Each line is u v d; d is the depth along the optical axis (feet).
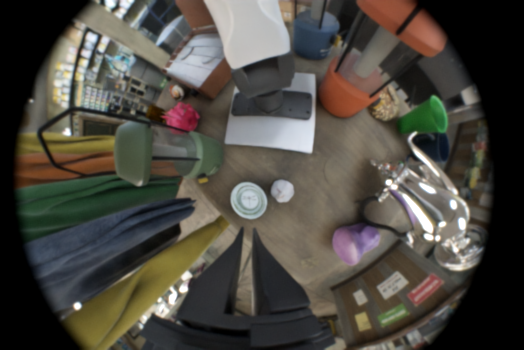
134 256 0.661
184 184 4.651
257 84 0.304
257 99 0.509
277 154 0.742
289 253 0.825
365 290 1.650
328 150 0.624
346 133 0.556
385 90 0.275
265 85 0.311
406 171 0.228
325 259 0.722
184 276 3.847
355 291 1.960
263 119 0.693
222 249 4.560
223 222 1.410
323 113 0.587
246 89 0.323
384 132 0.426
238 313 5.738
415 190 0.179
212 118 0.859
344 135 0.564
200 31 0.542
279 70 0.241
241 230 0.295
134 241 0.478
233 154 0.845
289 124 0.646
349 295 2.021
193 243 0.736
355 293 1.887
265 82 0.296
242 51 0.167
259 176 0.807
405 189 0.232
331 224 0.680
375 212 0.533
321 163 0.655
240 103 0.690
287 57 0.184
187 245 0.677
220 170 0.905
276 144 0.696
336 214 0.659
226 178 0.897
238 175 0.859
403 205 0.248
